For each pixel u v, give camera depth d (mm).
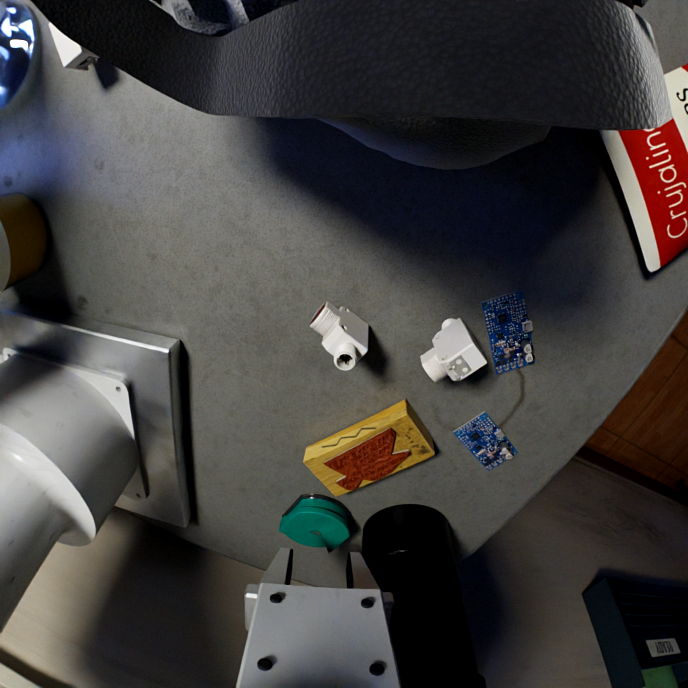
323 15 59
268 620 152
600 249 210
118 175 203
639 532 895
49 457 189
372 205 208
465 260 220
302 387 264
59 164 198
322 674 122
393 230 214
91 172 201
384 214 210
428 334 242
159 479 292
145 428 267
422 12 53
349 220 213
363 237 217
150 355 238
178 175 203
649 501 1117
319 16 60
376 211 210
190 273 231
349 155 196
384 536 289
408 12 54
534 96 53
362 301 235
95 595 293
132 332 244
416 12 53
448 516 320
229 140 194
